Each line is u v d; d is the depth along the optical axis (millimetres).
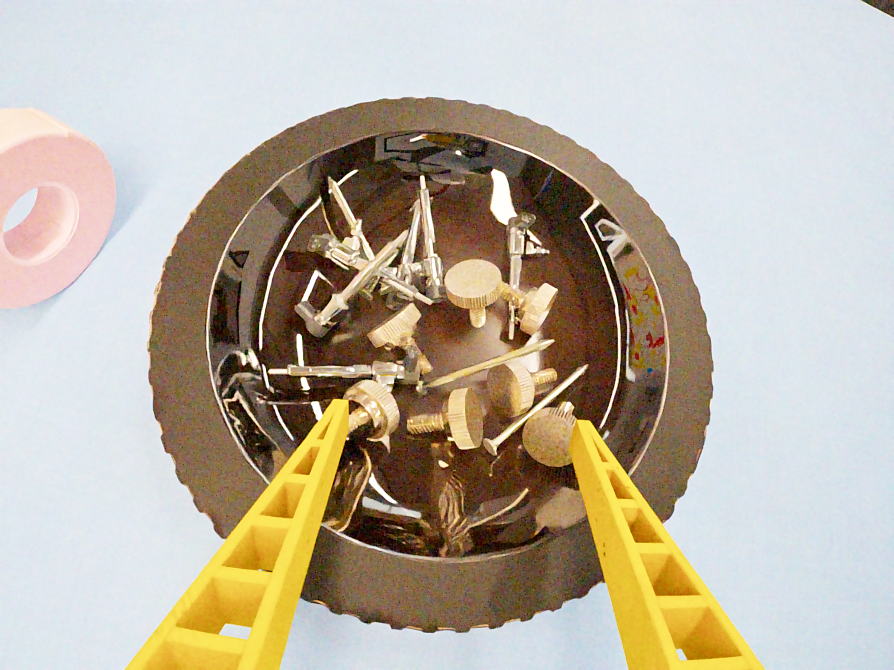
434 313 190
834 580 180
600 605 166
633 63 279
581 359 190
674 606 83
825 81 320
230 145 214
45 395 163
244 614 85
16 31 226
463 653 154
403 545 141
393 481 162
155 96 219
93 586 143
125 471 159
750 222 245
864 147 297
